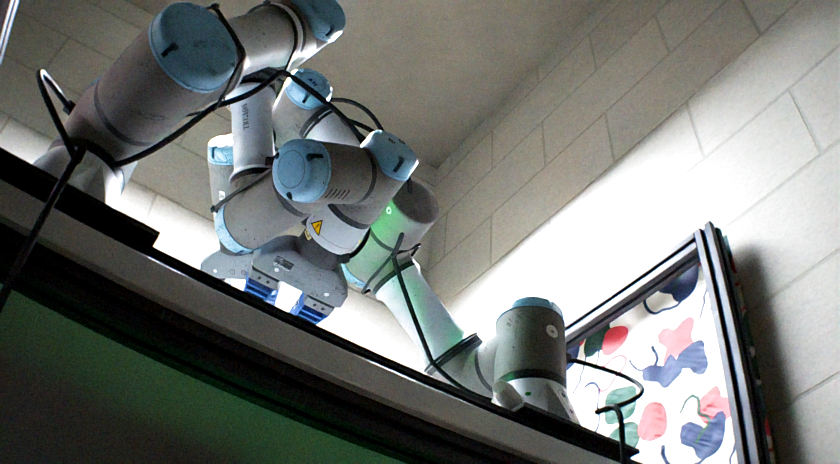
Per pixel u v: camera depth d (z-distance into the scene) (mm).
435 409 642
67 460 838
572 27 2306
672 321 1308
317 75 979
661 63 1773
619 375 863
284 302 2051
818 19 1294
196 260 1950
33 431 785
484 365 910
